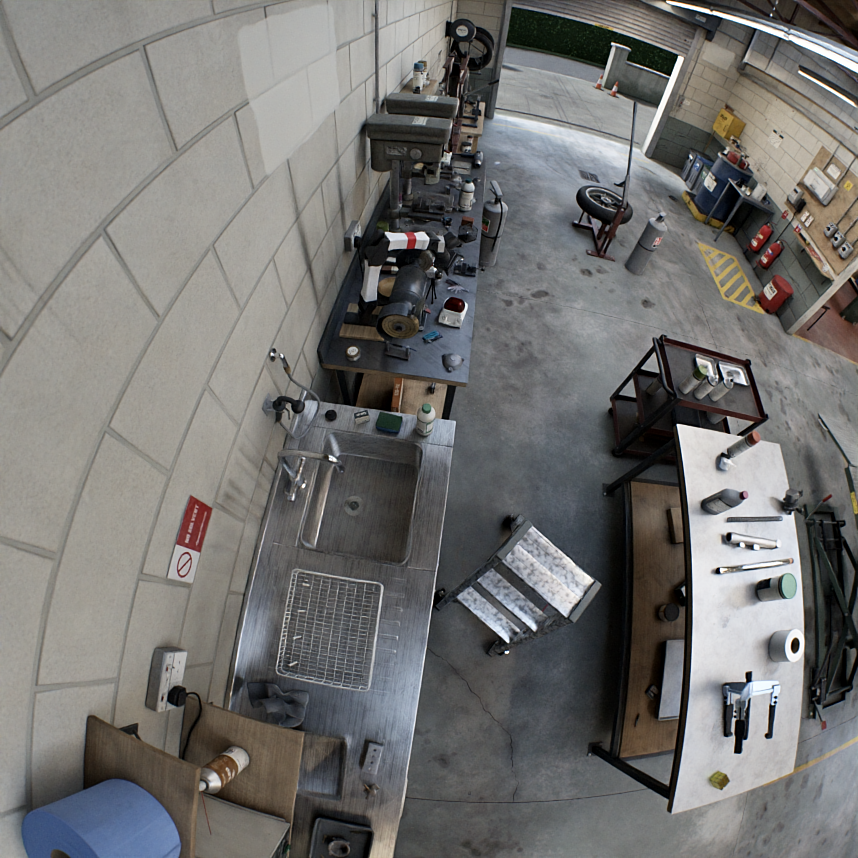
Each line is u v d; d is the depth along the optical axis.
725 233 4.285
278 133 0.818
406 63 1.919
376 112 1.577
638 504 2.108
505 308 3.088
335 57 0.959
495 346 2.895
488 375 2.768
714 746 0.989
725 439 1.656
